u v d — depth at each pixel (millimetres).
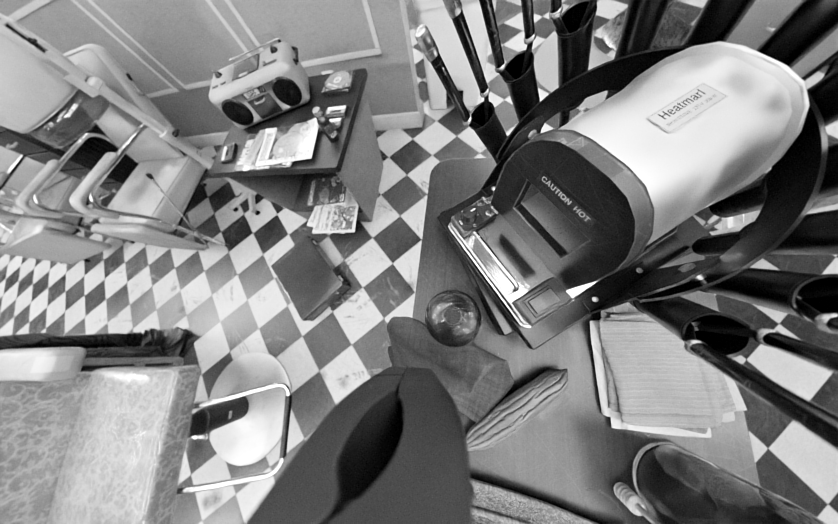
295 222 1458
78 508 562
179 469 634
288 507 54
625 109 161
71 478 596
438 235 406
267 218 1520
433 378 113
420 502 54
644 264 270
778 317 818
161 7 1011
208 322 1334
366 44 1091
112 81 969
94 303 1599
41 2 1003
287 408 839
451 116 1498
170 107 1598
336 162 785
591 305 267
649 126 151
